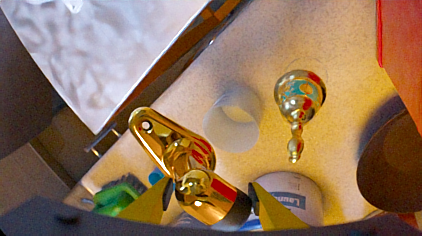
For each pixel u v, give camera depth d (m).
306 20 0.338
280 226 0.097
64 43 0.380
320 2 0.334
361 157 0.305
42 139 1.569
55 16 0.375
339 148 0.359
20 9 0.383
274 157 0.370
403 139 0.348
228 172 0.381
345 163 0.362
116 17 0.363
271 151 0.368
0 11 0.709
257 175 0.377
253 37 0.347
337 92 0.347
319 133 0.358
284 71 0.349
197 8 0.350
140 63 0.369
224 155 0.376
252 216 0.287
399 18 0.237
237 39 0.349
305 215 0.292
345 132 0.355
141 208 0.098
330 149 0.360
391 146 0.351
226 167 0.379
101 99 0.387
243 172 0.378
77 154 1.536
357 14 0.332
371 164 0.338
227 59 0.354
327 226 0.059
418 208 0.314
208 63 0.357
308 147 0.363
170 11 0.354
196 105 0.368
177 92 0.368
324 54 0.342
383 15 0.296
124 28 0.364
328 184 0.370
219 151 0.376
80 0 0.360
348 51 0.339
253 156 0.372
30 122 0.963
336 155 0.361
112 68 0.376
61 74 0.390
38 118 1.024
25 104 0.916
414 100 0.199
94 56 0.376
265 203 0.125
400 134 0.347
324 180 0.369
